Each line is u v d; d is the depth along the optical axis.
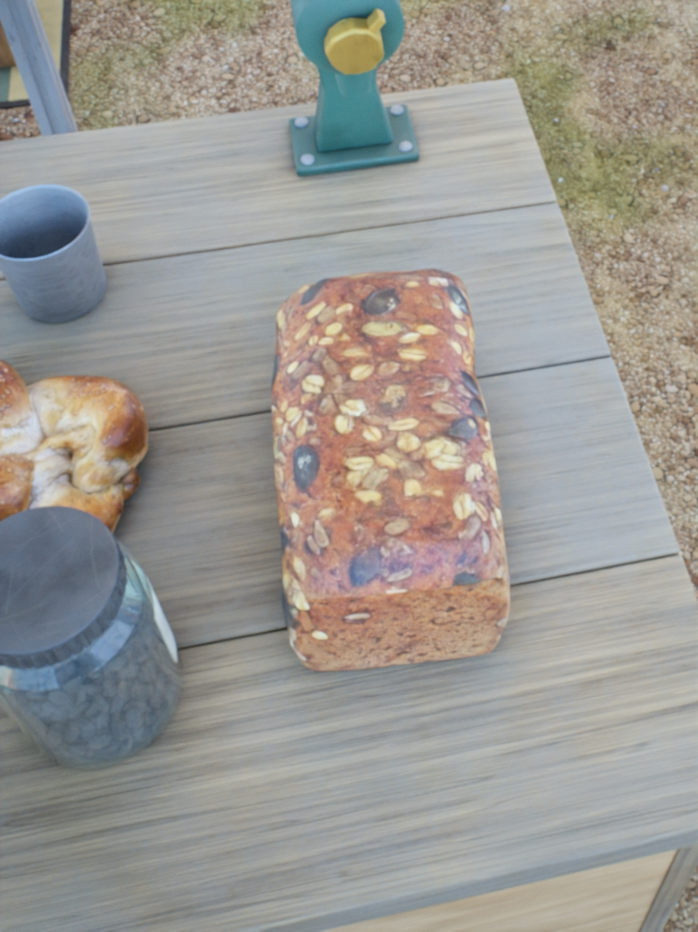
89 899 0.621
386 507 0.637
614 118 2.340
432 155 1.006
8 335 0.870
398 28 0.828
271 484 0.789
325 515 0.642
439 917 0.683
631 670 0.708
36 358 0.856
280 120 1.033
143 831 0.644
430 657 0.699
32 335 0.870
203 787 0.659
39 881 0.626
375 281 0.757
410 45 2.485
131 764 0.667
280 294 0.900
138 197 0.967
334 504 0.644
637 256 2.094
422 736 0.680
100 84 2.384
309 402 0.689
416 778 0.664
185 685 0.698
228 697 0.693
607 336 1.973
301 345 0.726
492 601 0.648
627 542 0.765
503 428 0.822
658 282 2.054
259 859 0.635
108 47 2.464
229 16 2.542
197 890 0.625
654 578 0.748
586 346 0.871
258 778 0.663
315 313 0.740
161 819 0.648
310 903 0.621
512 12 2.567
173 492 0.784
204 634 0.719
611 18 2.558
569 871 0.658
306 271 0.916
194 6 2.563
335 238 0.940
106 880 0.627
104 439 0.751
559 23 2.544
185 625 0.722
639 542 0.765
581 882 0.692
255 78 2.405
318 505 0.648
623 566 0.754
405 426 0.676
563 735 0.682
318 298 0.749
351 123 0.974
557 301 0.900
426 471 0.655
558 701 0.695
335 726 0.683
